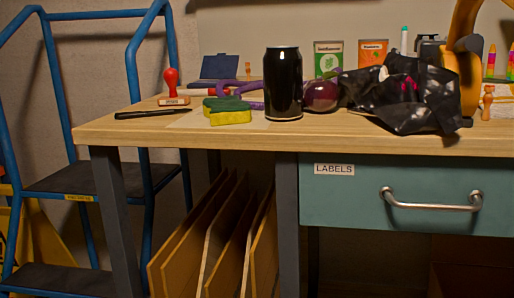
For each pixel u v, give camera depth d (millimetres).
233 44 1072
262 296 687
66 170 1108
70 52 1199
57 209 1399
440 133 486
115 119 623
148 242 894
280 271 599
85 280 918
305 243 1192
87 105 1244
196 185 1255
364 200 537
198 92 791
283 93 550
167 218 1317
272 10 1025
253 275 623
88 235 1266
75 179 1038
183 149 1100
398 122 478
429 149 479
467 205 472
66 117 1152
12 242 961
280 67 539
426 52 593
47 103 1271
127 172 1079
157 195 1296
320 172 537
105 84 1209
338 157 526
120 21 1137
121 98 1213
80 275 937
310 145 507
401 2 961
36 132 1314
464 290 1021
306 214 561
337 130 516
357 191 535
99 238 1402
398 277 1218
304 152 533
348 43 1014
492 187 498
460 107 446
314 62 854
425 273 1196
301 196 553
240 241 933
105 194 618
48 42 1081
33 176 1374
